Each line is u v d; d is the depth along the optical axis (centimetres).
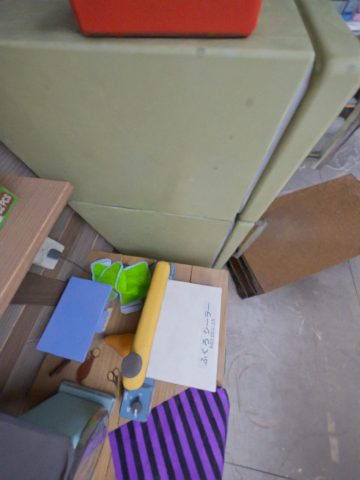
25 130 29.4
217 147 26.4
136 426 48.4
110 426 48.7
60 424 37.5
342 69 16.8
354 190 128.3
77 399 47.3
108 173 35.8
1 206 26.7
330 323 129.0
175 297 58.7
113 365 54.9
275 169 28.3
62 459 30.2
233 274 143.8
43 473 29.5
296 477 96.0
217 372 53.6
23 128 29.1
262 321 130.5
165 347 52.4
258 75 18.1
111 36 18.6
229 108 21.3
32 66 20.7
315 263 104.4
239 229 48.1
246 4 15.6
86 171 36.4
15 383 48.3
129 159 31.4
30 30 20.3
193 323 55.1
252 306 135.3
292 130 22.6
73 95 22.9
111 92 21.8
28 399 51.7
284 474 96.5
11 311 44.4
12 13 23.4
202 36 17.9
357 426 104.4
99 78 20.7
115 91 21.7
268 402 110.1
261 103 20.3
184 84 19.8
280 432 104.0
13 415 49.1
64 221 57.6
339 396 110.6
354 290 139.0
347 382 113.6
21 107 25.7
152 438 47.1
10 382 46.8
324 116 20.4
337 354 120.5
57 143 30.8
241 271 131.4
